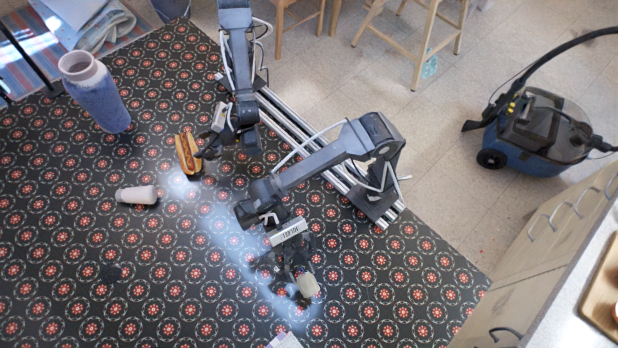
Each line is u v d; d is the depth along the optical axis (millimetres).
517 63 2625
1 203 1046
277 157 1189
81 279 966
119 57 1337
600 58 2721
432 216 2000
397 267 1048
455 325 985
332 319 968
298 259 1036
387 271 1040
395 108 2340
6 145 1133
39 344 888
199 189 1114
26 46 2337
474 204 2056
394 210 1132
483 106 2406
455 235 1958
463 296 1024
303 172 742
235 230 1062
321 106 2300
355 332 957
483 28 2778
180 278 987
